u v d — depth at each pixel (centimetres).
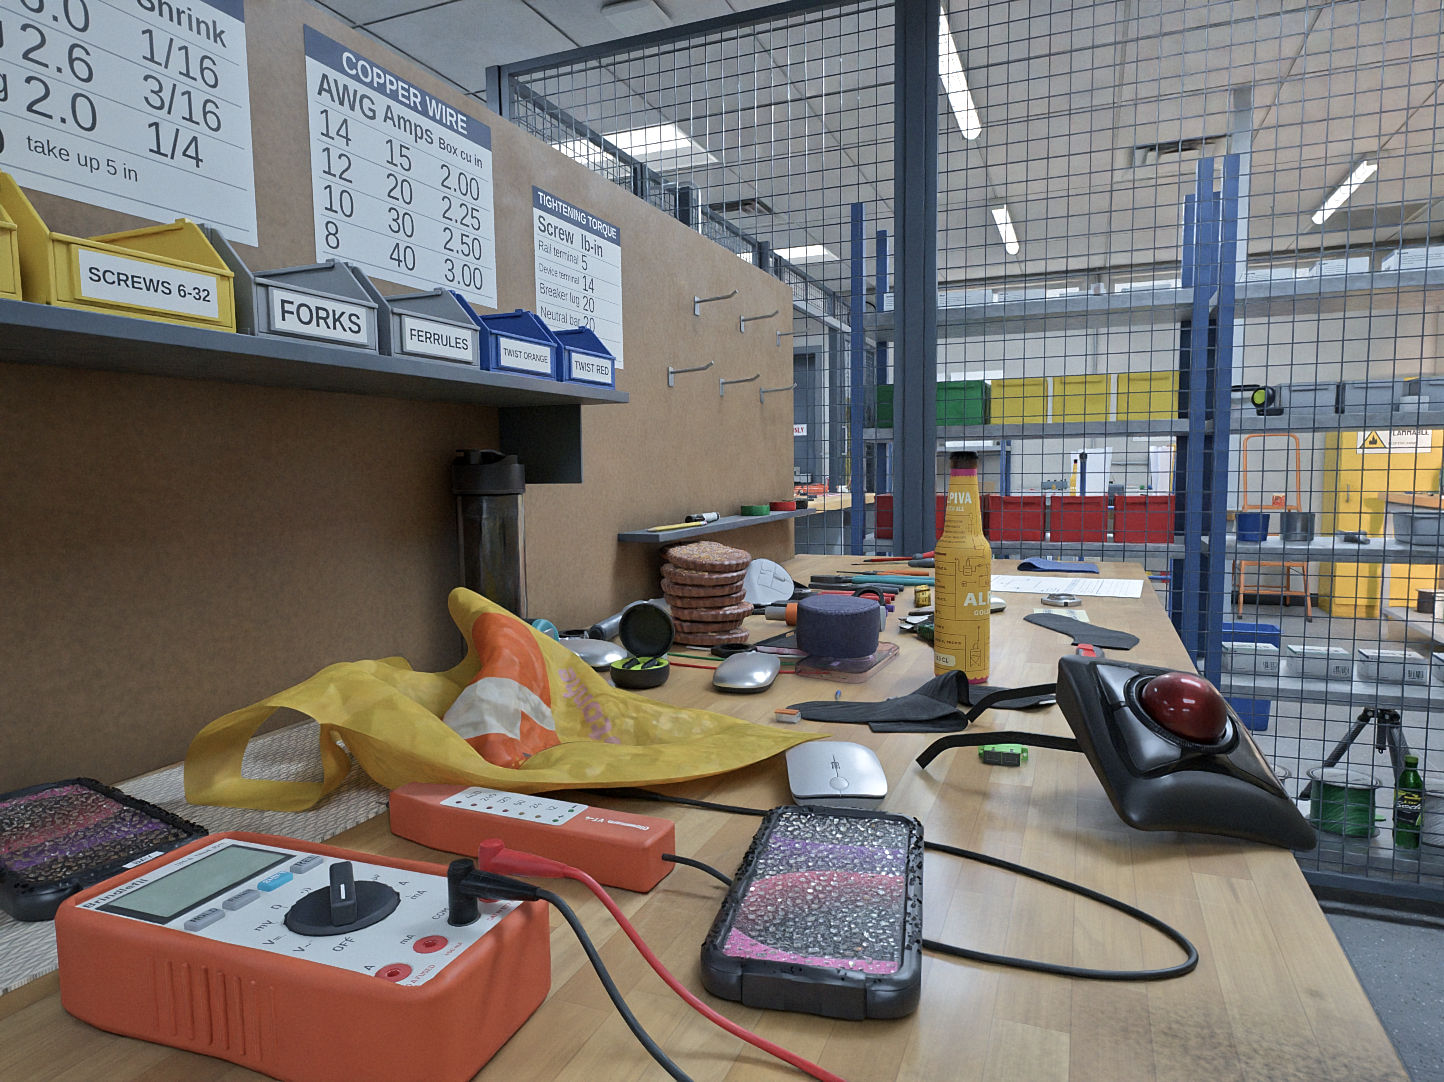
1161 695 53.2
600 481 124.6
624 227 129.5
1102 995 36.2
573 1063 32.5
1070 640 108.2
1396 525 230.1
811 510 196.8
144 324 48.0
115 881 37.9
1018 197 516.3
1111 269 701.4
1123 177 486.9
